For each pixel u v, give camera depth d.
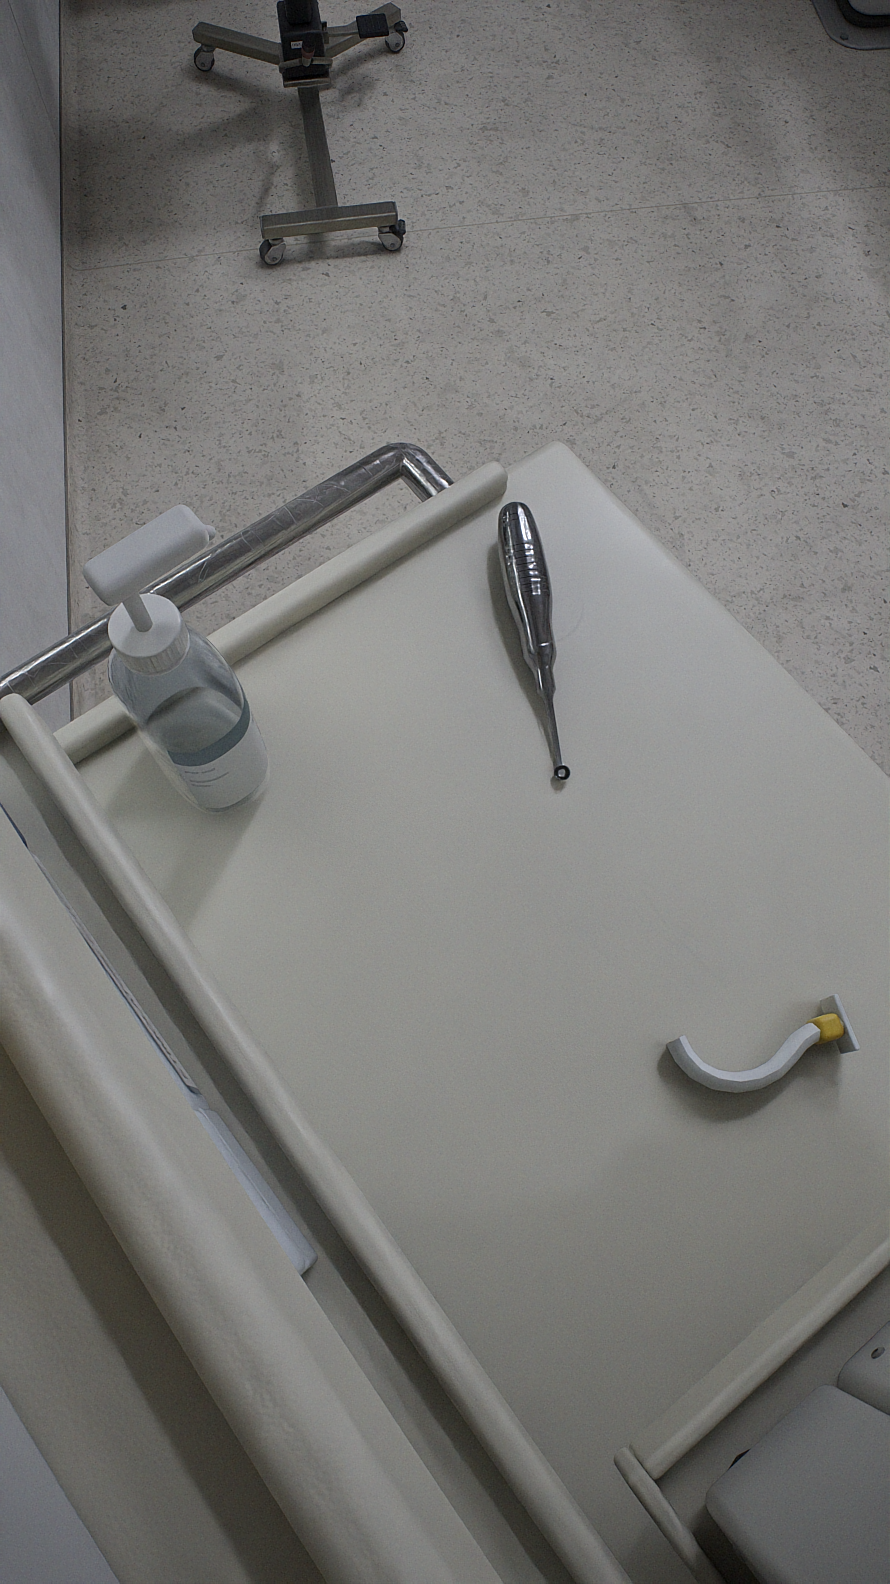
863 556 1.805
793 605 1.768
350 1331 0.317
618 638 0.615
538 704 0.599
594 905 0.556
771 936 0.550
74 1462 0.116
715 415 1.916
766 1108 0.518
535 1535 0.297
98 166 2.157
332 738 0.591
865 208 2.120
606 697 0.601
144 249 2.067
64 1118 0.119
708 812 0.575
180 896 0.557
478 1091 0.521
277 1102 0.330
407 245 2.071
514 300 2.018
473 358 1.963
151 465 1.871
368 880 0.561
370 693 0.601
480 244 2.073
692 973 0.543
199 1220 0.116
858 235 2.091
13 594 1.425
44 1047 0.122
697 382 1.945
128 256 2.060
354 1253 0.316
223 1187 0.130
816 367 1.960
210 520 1.827
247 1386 0.109
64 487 1.784
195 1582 0.112
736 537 1.818
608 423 1.908
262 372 1.950
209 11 2.349
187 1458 0.117
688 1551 0.327
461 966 0.544
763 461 1.878
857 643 1.742
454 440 1.892
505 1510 0.299
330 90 2.245
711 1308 0.484
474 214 2.104
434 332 1.987
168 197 2.122
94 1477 0.116
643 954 0.546
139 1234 0.115
